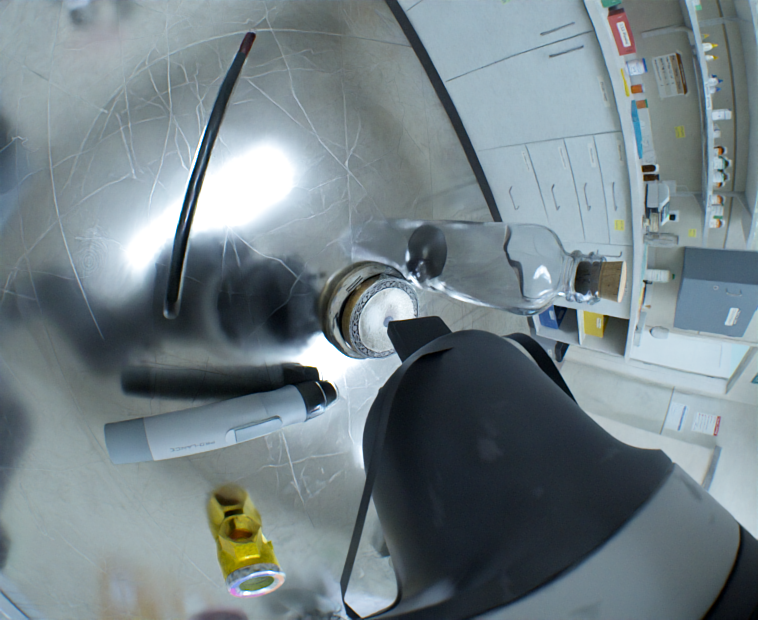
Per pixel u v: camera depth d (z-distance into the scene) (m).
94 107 0.069
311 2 0.114
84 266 0.069
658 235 1.008
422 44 1.286
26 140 0.053
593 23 0.663
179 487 0.080
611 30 0.769
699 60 0.593
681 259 1.236
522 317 0.237
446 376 0.053
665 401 1.663
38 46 0.050
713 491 0.693
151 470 0.074
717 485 0.703
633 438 1.595
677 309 1.165
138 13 0.072
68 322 0.064
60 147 0.062
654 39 0.789
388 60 0.141
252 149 0.105
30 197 0.056
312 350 0.122
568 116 0.974
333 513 0.127
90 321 0.069
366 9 0.132
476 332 0.065
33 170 0.056
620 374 2.213
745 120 0.616
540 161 1.204
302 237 0.119
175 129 0.088
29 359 0.052
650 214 1.069
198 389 0.092
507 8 0.855
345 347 0.122
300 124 0.116
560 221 1.316
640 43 0.852
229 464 0.096
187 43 0.086
